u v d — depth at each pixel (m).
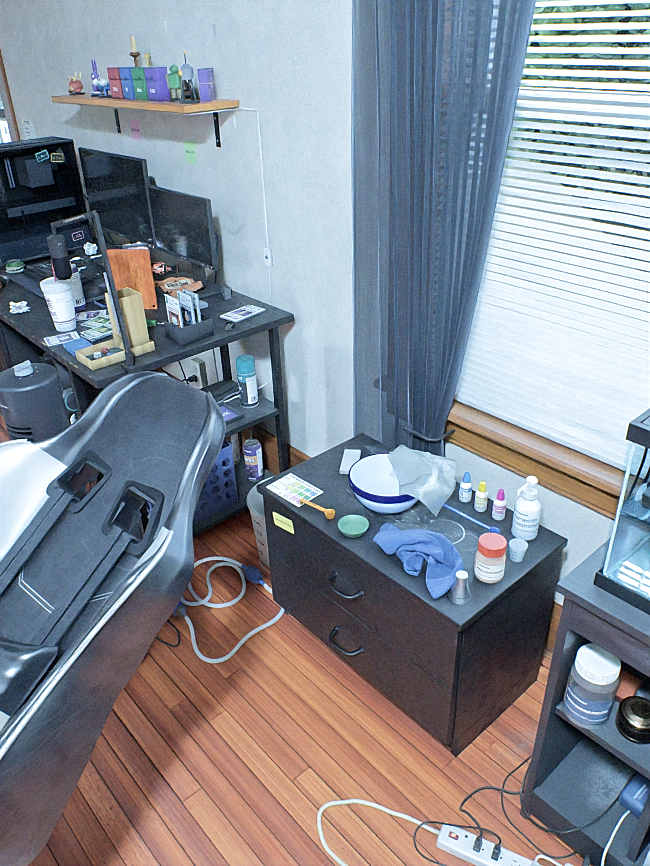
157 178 2.674
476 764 1.673
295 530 1.808
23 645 1.074
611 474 1.582
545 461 1.668
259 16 1.925
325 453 1.989
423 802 1.595
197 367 2.921
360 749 1.722
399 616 1.581
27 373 1.558
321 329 2.234
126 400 1.330
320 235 2.070
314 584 1.838
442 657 1.510
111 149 2.875
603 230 1.412
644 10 1.221
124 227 2.713
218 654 2.005
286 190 2.114
